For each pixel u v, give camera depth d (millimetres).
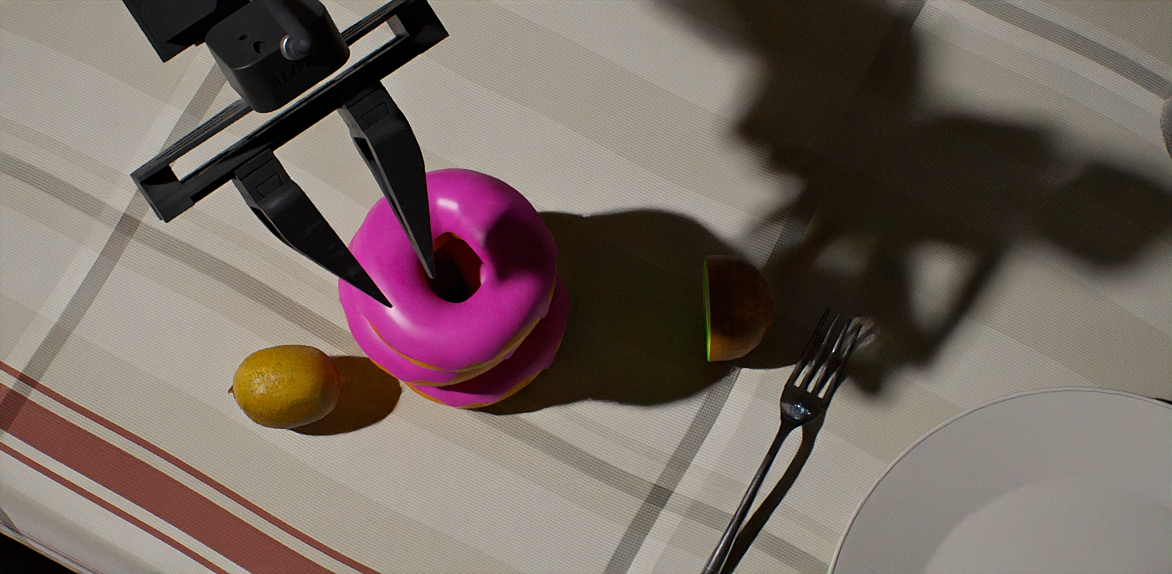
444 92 1662
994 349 1622
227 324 1624
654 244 1638
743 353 1590
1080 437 1593
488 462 1603
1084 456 1594
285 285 1630
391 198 1384
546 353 1590
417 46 1357
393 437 1607
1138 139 1656
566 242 1638
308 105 1348
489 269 1518
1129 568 1581
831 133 1656
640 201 1644
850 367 1619
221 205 1643
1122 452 1593
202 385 1614
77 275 1631
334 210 1642
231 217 1641
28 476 1596
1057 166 1652
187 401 1611
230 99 1660
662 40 1671
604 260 1635
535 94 1661
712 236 1639
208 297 1628
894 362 1620
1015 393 1592
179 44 1339
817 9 1677
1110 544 1585
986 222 1642
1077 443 1594
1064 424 1593
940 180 1649
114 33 1670
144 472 1598
